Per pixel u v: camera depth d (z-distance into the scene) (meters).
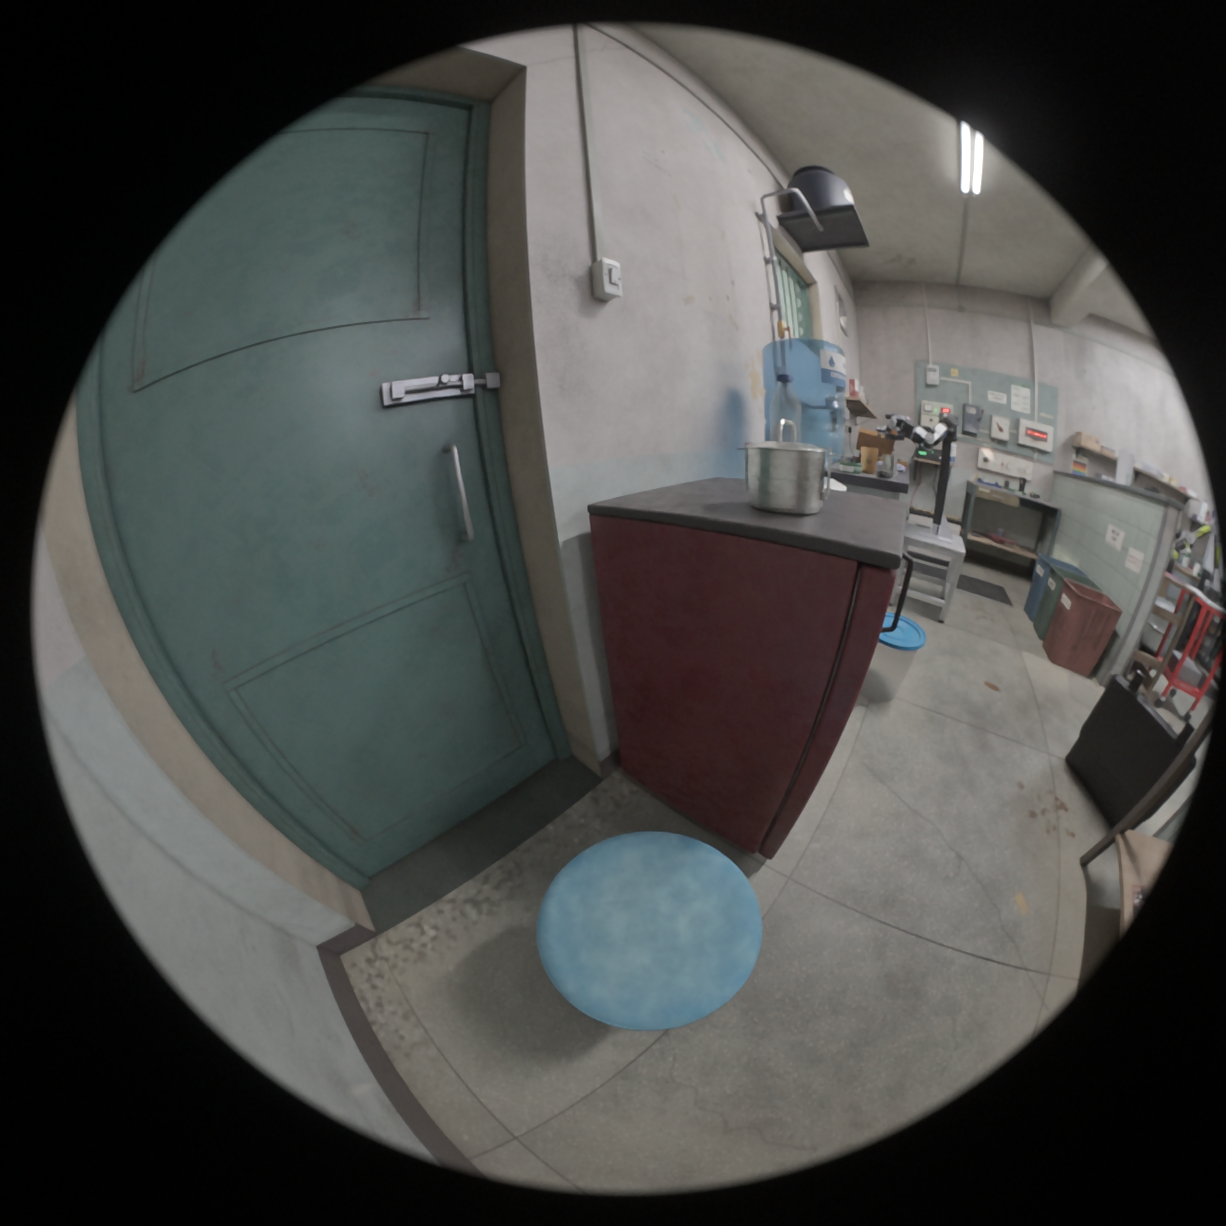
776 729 0.517
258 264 0.159
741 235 0.739
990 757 0.750
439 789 0.771
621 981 0.247
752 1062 0.249
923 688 1.149
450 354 0.516
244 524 0.342
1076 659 0.869
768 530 0.404
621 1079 0.245
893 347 2.173
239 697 0.374
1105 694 0.409
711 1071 0.246
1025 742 0.727
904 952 0.368
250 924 0.215
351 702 0.565
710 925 0.304
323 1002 0.208
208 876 0.189
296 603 0.449
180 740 0.243
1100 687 0.711
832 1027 0.273
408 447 0.532
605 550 0.644
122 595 0.157
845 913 0.518
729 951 0.270
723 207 0.632
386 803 0.656
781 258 1.114
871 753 0.940
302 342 0.306
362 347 0.391
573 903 0.346
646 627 0.649
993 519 2.154
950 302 1.488
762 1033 0.308
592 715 0.873
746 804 0.645
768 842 0.644
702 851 0.408
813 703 0.450
